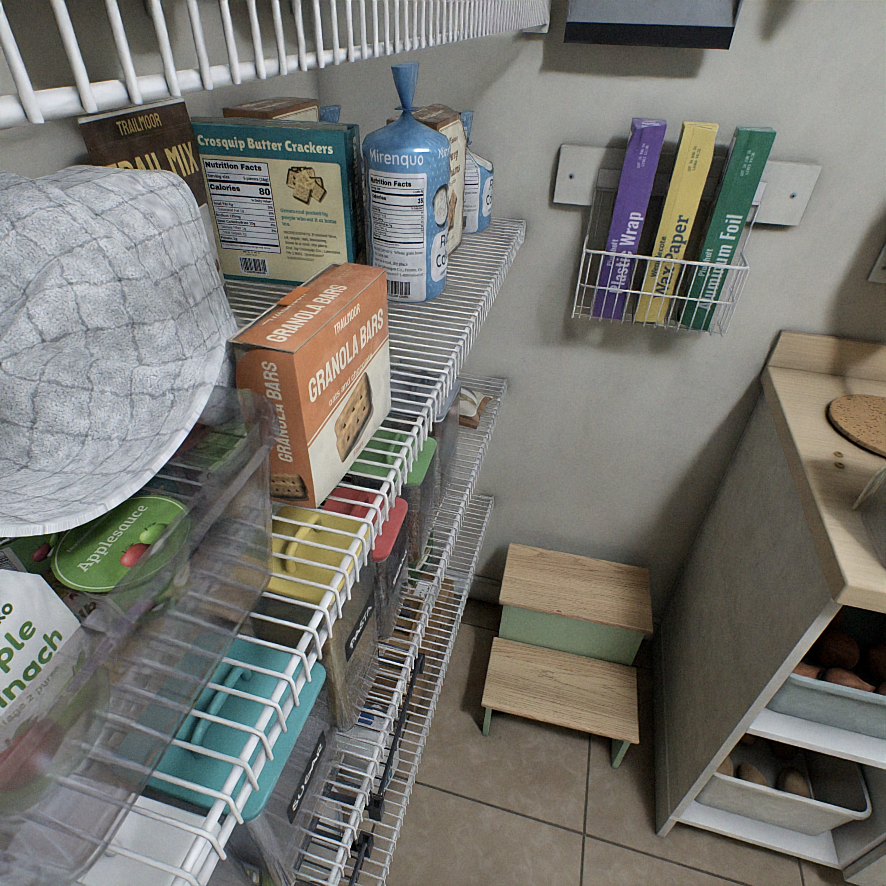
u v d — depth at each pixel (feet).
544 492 4.697
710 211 3.002
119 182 1.407
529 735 4.683
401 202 2.137
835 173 2.896
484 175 2.974
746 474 3.676
